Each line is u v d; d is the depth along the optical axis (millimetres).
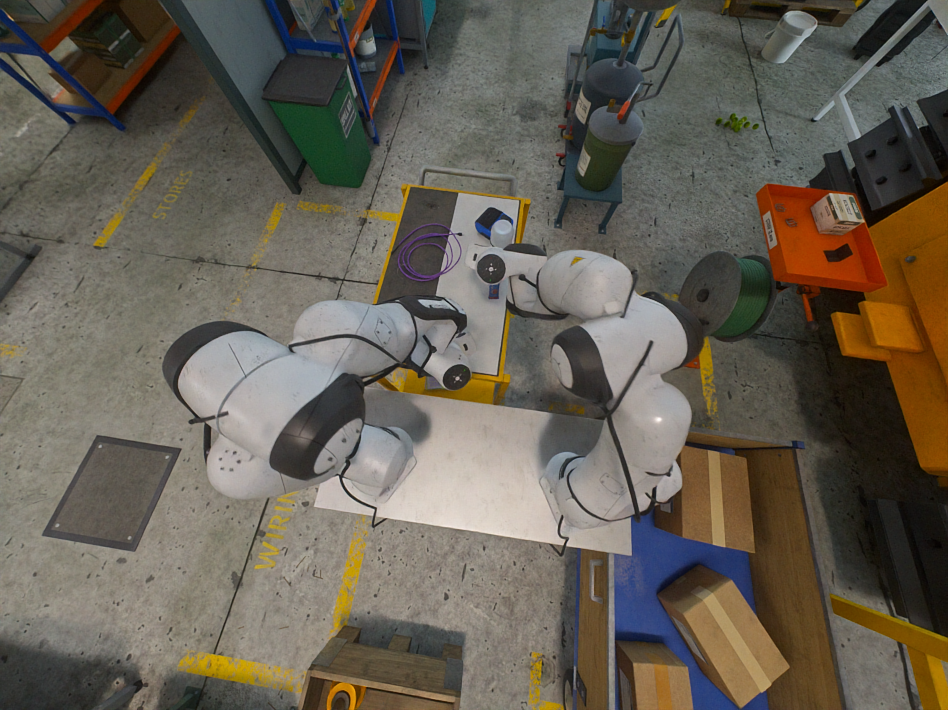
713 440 1352
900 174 1502
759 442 1237
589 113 2139
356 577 1542
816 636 1048
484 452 948
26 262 2121
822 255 1126
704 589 1176
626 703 1117
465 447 953
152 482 1675
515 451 950
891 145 1557
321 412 296
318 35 2008
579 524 562
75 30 2428
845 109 2476
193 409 311
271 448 288
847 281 1042
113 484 1669
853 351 1369
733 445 1400
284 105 1852
